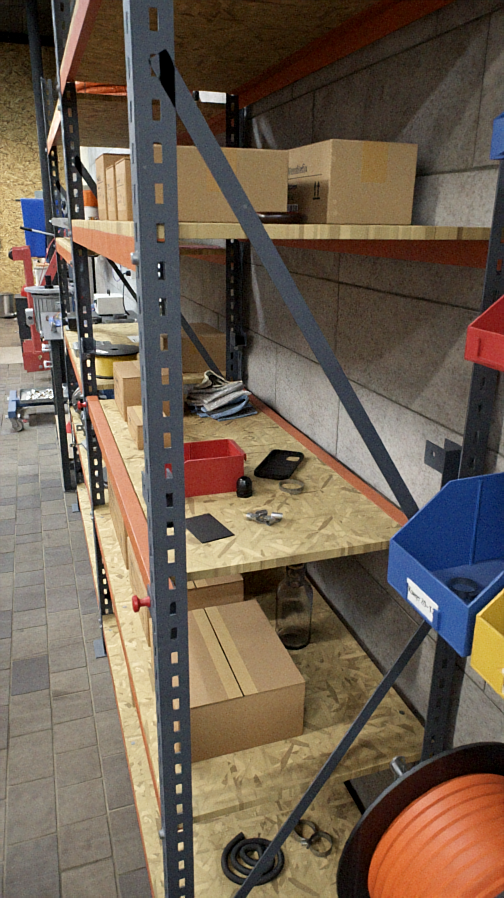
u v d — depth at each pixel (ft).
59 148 30.390
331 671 4.315
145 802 4.908
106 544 5.957
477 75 2.985
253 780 3.467
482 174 3.014
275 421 5.521
